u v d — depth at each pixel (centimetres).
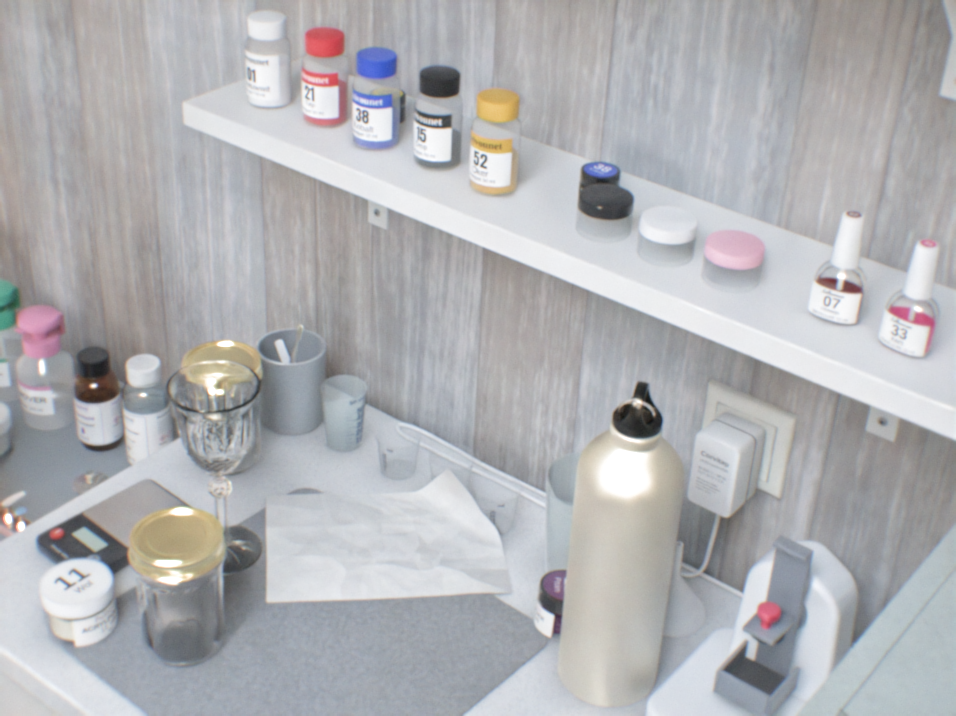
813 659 112.7
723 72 112.1
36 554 129.9
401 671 119.5
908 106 103.9
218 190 155.8
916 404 95.4
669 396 128.2
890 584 121.4
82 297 180.6
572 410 136.2
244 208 154.3
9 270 188.8
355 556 131.1
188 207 160.2
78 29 159.9
